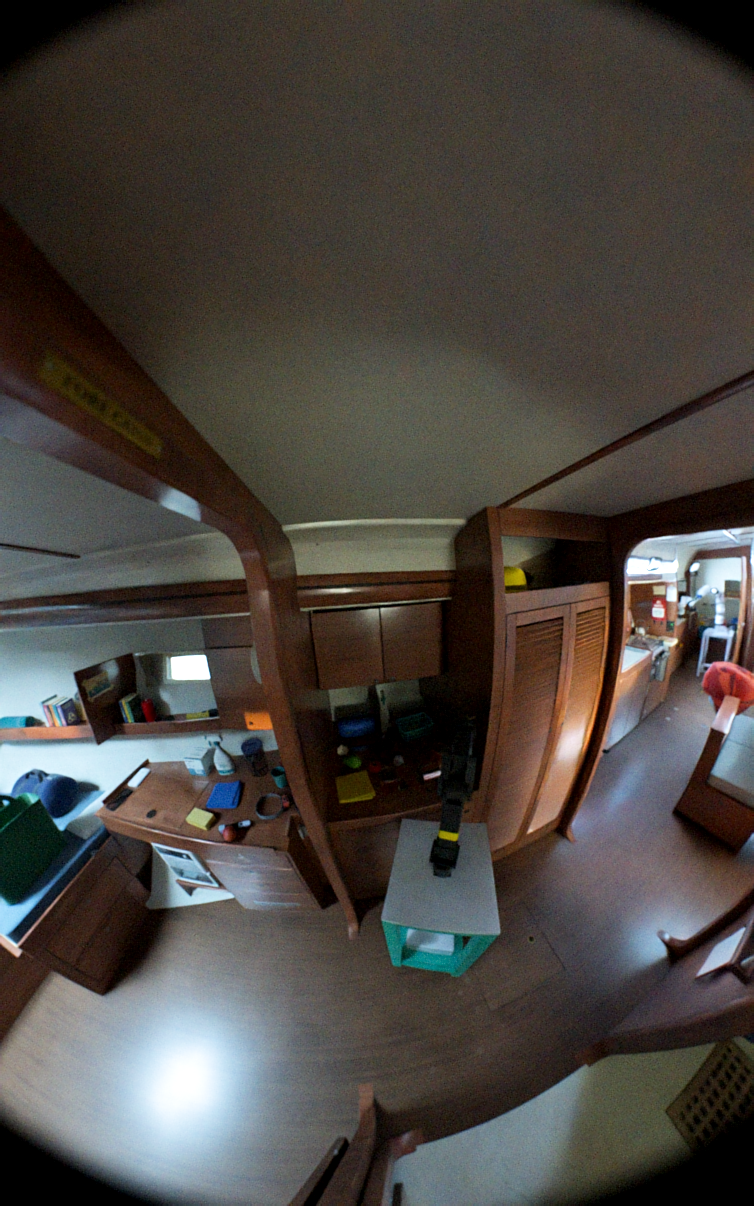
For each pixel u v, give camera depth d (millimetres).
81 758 576
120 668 792
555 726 717
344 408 218
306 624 880
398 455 338
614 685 706
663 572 1628
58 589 410
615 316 64
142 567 547
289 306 89
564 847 675
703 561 1888
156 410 121
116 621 522
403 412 234
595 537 711
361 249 57
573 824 792
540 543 1039
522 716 678
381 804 674
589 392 156
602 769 1097
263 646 445
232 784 797
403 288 85
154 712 841
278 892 524
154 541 469
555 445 283
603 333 83
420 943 337
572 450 289
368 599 838
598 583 721
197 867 485
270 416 206
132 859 410
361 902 617
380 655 1014
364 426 256
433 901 294
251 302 78
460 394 200
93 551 381
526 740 694
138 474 119
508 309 91
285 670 493
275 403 188
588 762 761
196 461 189
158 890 403
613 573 736
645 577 1460
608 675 748
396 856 445
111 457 89
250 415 196
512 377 164
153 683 909
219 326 88
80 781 520
